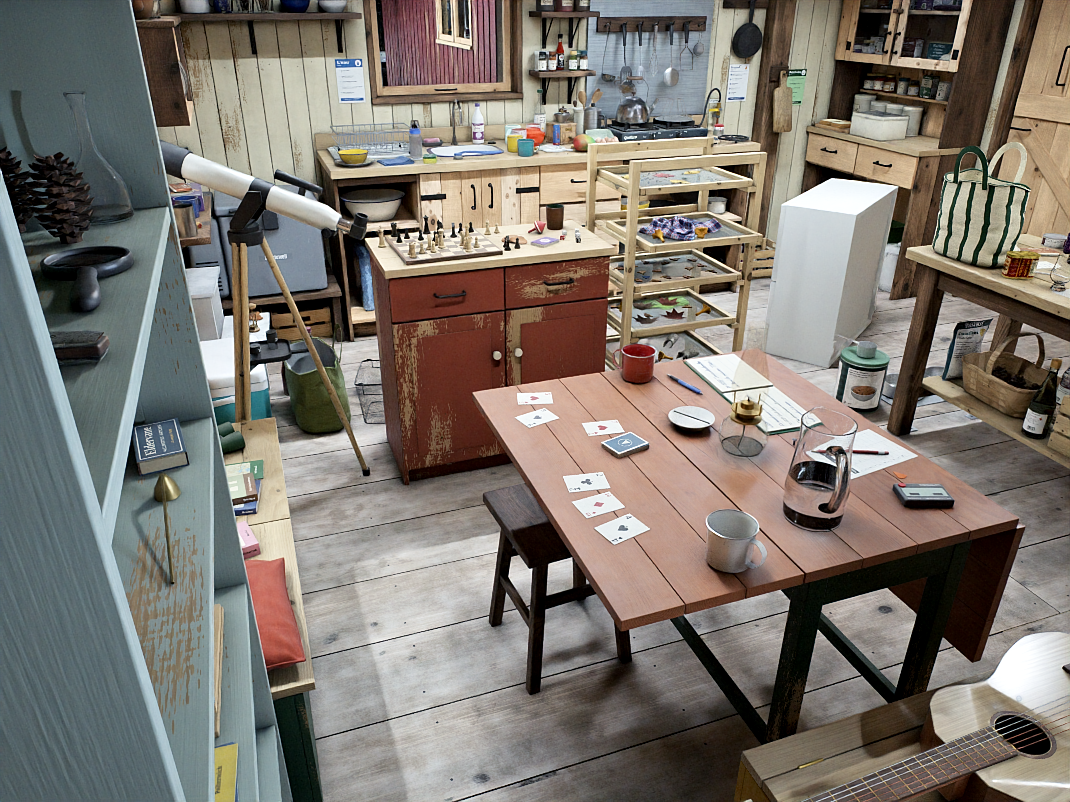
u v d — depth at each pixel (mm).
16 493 379
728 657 2247
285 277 4031
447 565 2607
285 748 1621
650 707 2089
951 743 1333
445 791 1868
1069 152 4192
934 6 4425
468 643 2294
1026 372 3177
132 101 1012
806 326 3974
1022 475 3101
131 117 1019
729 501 1623
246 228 2525
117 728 454
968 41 4264
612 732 2018
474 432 3005
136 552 925
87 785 464
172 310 1137
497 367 2923
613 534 1523
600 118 4491
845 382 3537
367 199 4338
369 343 4261
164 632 809
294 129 4270
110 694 443
